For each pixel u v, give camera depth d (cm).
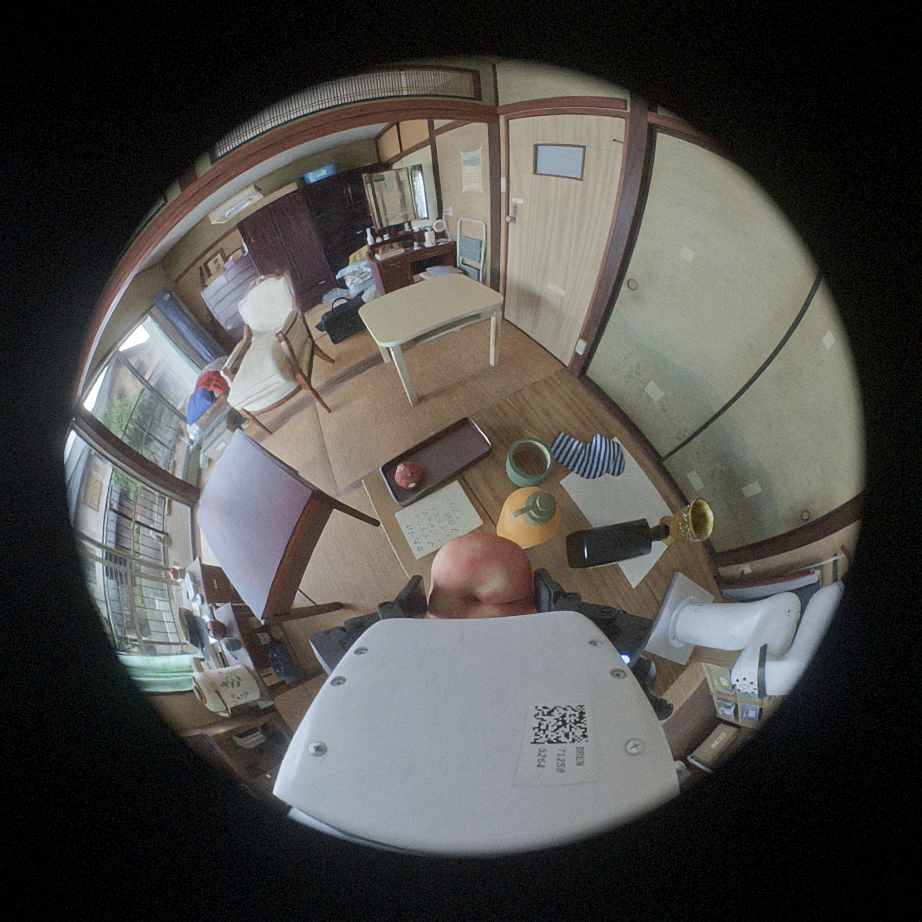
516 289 149.0
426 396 148.2
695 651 23.6
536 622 7.6
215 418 121.1
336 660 6.3
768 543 41.1
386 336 100.6
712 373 62.2
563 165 44.6
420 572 40.6
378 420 142.3
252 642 64.4
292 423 148.1
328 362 175.1
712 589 30.2
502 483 47.6
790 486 28.5
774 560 34.9
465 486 47.7
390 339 99.1
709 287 40.6
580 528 42.4
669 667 24.0
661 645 26.6
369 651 5.8
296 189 86.3
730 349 47.0
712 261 30.9
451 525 44.0
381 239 145.7
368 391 154.3
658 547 38.3
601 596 35.9
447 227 143.8
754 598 37.2
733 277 26.4
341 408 149.5
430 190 126.5
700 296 47.5
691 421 85.7
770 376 30.4
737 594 51.5
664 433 107.5
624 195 38.5
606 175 35.3
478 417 54.8
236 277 134.3
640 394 112.5
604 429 51.9
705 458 81.6
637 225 49.1
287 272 92.3
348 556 106.7
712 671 40.5
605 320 106.3
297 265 178.3
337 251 196.5
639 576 36.3
